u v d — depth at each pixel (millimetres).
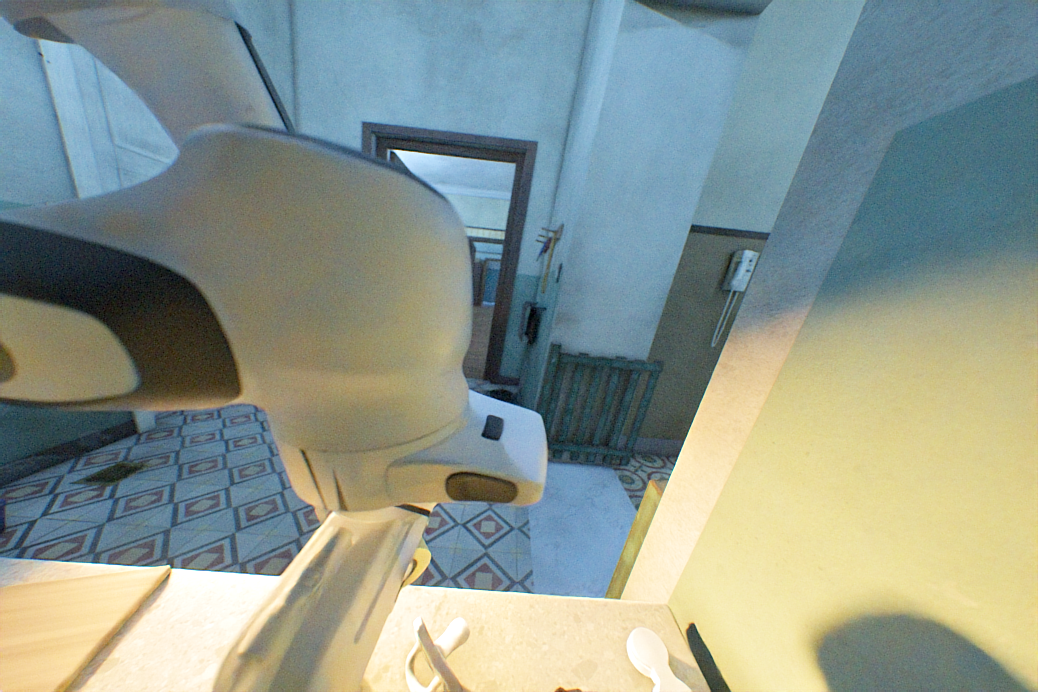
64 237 80
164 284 79
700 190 1121
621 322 1280
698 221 1291
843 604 159
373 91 1957
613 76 1013
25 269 73
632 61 1001
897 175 167
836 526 168
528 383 1880
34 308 73
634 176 1107
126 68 136
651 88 1024
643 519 372
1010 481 115
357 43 1879
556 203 2019
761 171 1232
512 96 1965
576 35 1867
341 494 118
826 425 181
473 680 201
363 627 126
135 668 191
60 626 202
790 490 196
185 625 216
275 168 71
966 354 132
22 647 190
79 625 204
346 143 2048
